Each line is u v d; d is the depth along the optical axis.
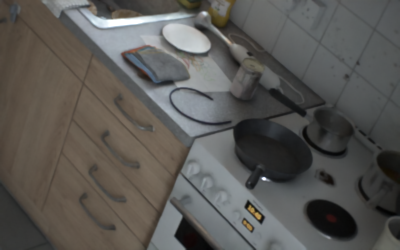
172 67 2.681
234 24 3.106
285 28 2.948
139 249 2.777
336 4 2.784
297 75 2.947
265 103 2.746
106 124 2.783
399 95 2.679
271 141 2.568
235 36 3.036
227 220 2.449
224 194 2.405
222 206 2.438
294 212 2.353
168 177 2.617
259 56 2.979
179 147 2.559
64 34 2.855
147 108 2.629
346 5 2.758
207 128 2.524
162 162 2.624
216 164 2.425
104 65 2.738
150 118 2.628
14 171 3.218
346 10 2.761
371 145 2.733
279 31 2.968
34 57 2.998
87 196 2.924
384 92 2.716
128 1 3.242
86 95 2.830
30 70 3.029
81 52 2.809
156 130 2.618
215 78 2.762
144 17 2.918
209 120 2.561
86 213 2.867
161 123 2.597
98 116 2.805
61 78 2.910
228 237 2.434
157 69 2.639
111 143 2.782
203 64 2.806
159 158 2.631
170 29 2.891
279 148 2.553
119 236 2.839
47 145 3.037
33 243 3.225
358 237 2.361
